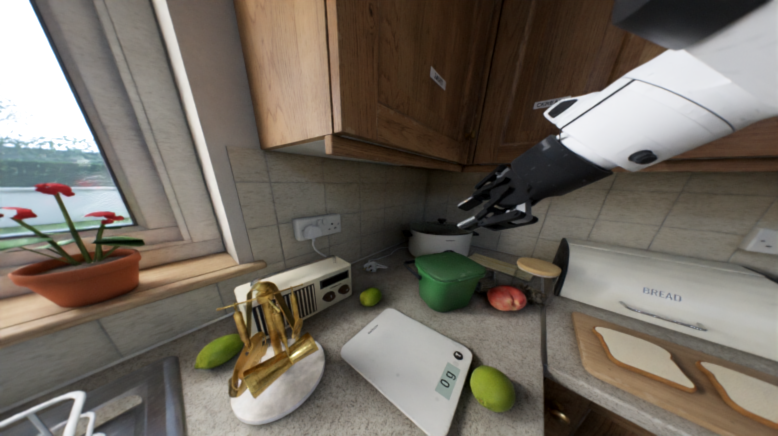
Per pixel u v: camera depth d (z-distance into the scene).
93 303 0.306
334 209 0.629
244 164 0.412
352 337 0.406
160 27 0.363
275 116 0.342
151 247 0.428
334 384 0.313
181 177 0.436
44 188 0.283
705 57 0.071
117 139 0.371
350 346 0.369
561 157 0.162
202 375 0.321
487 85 0.568
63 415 0.262
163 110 0.393
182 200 0.446
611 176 0.650
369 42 0.242
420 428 0.260
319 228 0.538
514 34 0.497
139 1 0.343
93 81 0.338
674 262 0.523
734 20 0.055
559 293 0.577
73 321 0.279
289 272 0.462
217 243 0.518
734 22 0.056
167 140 0.407
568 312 0.505
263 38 0.303
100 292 0.306
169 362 0.339
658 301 0.463
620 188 0.644
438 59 0.371
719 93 0.101
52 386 0.294
